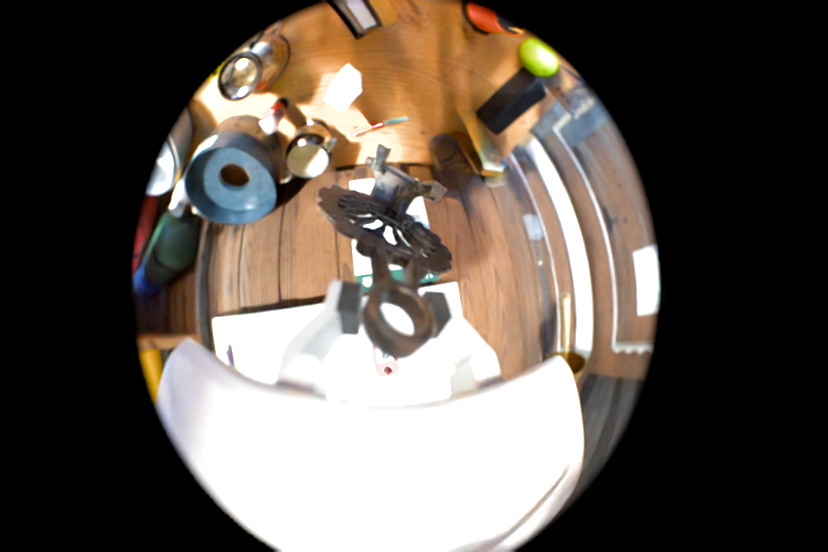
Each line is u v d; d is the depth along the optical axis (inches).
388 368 9.34
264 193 8.72
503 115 5.24
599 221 15.22
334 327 2.18
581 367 6.40
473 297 13.02
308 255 11.02
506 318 13.24
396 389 10.00
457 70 3.70
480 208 14.29
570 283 29.82
